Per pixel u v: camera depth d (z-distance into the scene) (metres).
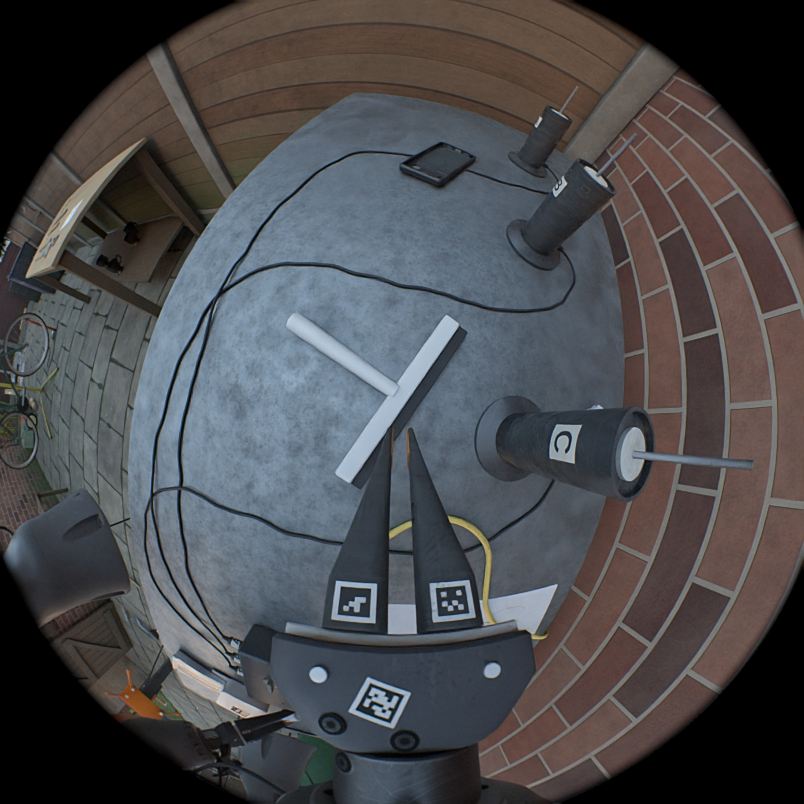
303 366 0.232
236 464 0.214
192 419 0.211
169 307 0.214
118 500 0.762
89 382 0.771
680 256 0.172
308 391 0.231
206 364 0.218
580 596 0.246
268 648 0.159
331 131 0.267
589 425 0.119
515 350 0.261
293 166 0.251
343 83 0.278
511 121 0.342
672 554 0.134
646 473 0.100
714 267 0.109
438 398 0.245
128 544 0.732
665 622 0.083
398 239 0.256
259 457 0.219
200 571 0.191
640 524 0.208
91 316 0.786
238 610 0.192
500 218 0.280
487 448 0.238
